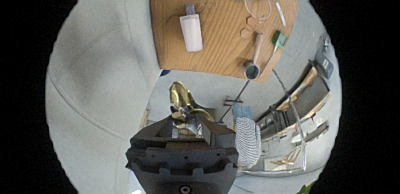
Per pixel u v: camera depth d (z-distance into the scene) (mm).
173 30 245
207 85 1713
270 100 1869
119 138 155
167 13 194
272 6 99
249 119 1311
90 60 68
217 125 87
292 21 92
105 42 89
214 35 249
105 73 111
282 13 96
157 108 2705
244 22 190
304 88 986
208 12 188
